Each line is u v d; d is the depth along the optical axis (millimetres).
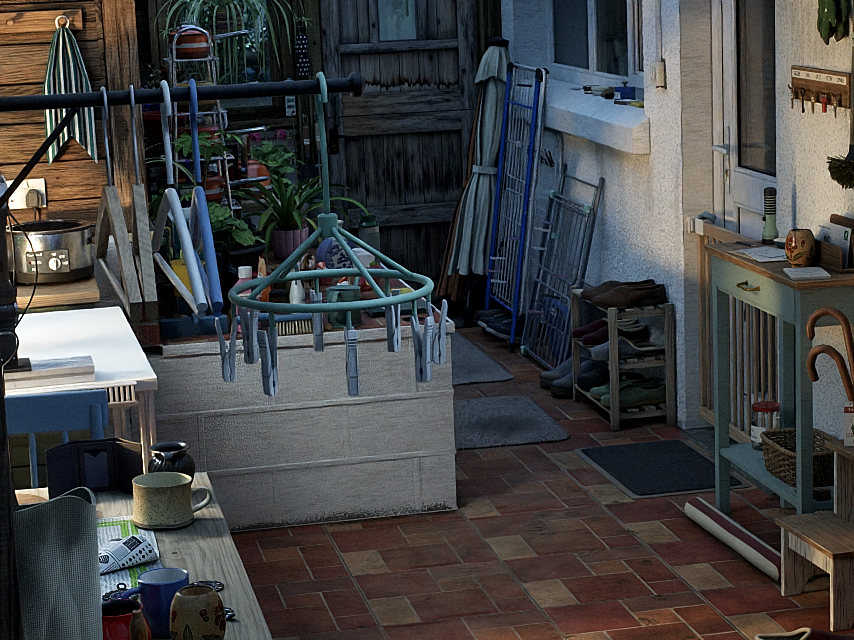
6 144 5926
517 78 9009
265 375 2121
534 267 9306
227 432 6238
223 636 3045
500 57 9219
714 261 6109
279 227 7699
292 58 9390
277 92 2151
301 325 6270
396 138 9609
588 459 6961
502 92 9262
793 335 6193
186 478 3789
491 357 8706
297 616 5487
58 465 3952
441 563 5895
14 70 5893
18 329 5249
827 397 5990
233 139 9405
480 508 6439
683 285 7216
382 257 2240
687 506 6218
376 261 7242
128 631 3007
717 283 6093
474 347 8896
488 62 9214
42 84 5918
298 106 9412
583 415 7606
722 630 5241
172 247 6462
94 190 6005
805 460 5548
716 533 5984
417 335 2154
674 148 7194
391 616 5455
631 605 5463
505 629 5317
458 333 9221
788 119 6116
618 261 7983
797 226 6114
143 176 6028
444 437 6386
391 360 6307
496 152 9295
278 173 8687
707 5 7042
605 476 6742
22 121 5924
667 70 7198
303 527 6313
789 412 6237
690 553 5891
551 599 5539
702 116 7112
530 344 8595
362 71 9517
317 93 2164
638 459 6922
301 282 6880
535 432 7351
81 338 5093
